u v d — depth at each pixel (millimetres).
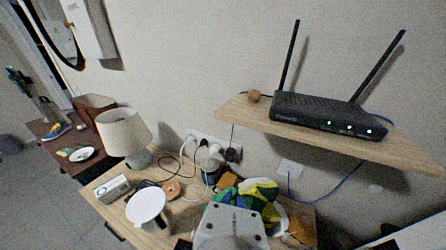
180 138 677
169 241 396
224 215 136
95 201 475
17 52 1358
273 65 327
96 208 454
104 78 699
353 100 269
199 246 101
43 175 1310
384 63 236
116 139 468
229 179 533
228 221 127
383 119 275
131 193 522
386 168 334
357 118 200
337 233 567
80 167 548
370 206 418
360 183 391
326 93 309
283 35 285
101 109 580
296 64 305
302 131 212
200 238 103
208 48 372
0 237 813
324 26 248
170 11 357
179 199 519
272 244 406
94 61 657
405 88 240
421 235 172
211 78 419
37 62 1297
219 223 122
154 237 401
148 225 296
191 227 437
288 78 328
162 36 411
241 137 498
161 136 752
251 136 476
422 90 228
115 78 650
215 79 415
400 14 194
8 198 1045
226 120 257
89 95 725
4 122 1473
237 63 361
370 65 248
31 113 1696
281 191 568
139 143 529
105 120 520
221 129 520
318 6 236
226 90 420
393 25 205
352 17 224
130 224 425
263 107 289
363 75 261
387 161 171
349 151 188
